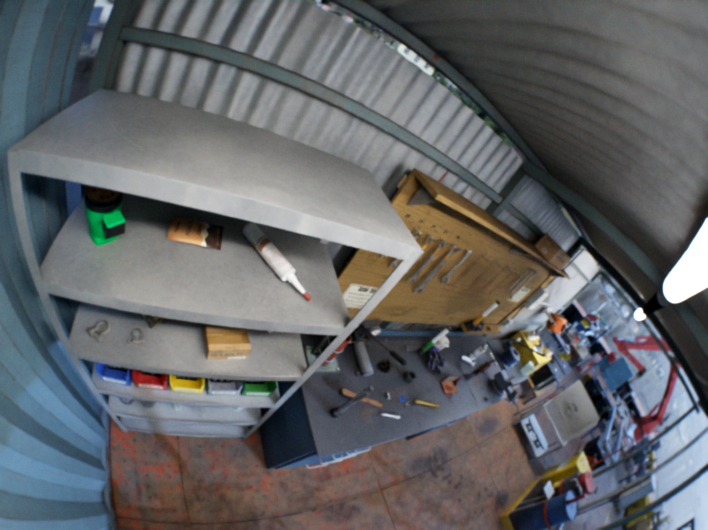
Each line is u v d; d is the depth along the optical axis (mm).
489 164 1113
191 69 549
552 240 1458
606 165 518
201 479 1242
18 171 190
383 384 1519
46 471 278
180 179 363
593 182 752
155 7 371
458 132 943
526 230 1567
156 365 693
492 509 1943
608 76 235
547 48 294
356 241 545
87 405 845
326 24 573
